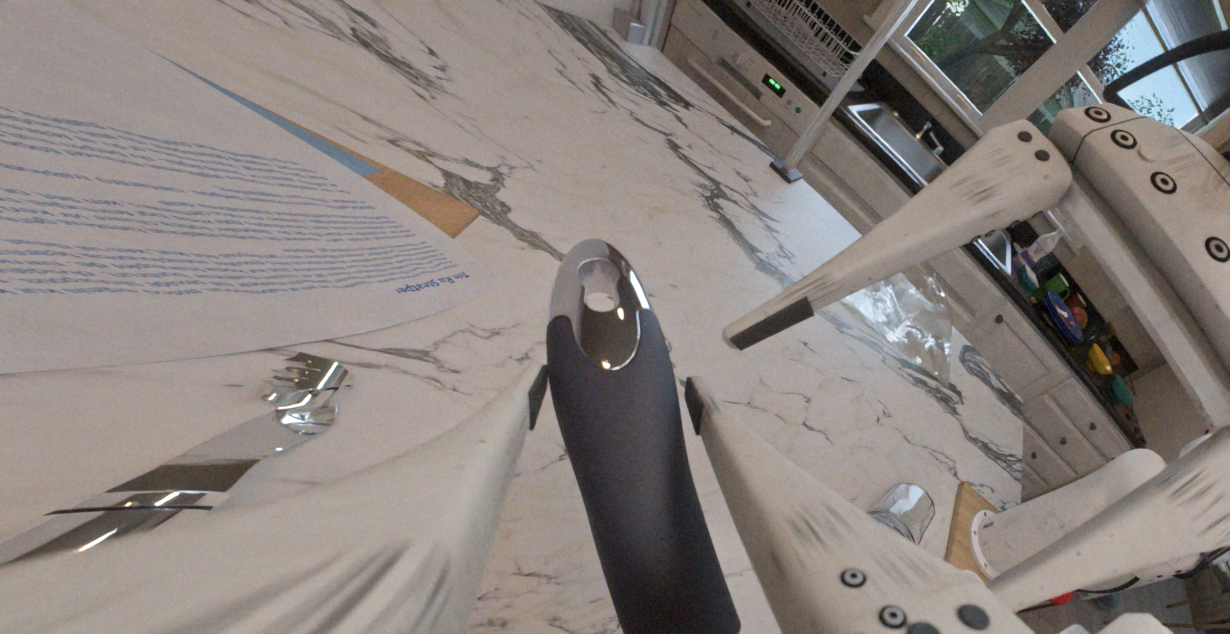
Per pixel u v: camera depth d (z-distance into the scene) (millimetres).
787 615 53
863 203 1349
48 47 250
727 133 729
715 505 413
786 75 1101
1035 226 1823
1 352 198
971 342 1645
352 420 232
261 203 255
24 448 190
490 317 317
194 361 215
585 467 80
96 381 202
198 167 250
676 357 454
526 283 354
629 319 93
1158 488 88
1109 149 97
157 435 201
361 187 288
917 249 105
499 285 332
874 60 1448
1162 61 110
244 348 222
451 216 320
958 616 50
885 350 760
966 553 632
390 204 294
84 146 236
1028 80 1442
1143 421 1962
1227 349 93
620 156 512
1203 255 90
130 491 183
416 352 267
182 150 251
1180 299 100
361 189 287
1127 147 98
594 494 80
